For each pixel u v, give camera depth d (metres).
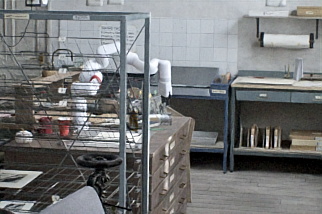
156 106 6.849
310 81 8.237
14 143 4.793
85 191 2.425
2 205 4.353
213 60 8.676
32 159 4.723
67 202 2.301
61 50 9.004
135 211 4.642
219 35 8.624
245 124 8.720
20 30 9.084
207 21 8.628
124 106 3.881
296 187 7.503
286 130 8.640
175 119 5.747
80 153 4.520
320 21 8.402
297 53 8.497
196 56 8.707
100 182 2.522
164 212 5.057
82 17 3.857
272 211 6.683
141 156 4.573
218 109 8.755
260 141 8.350
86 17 3.853
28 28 9.061
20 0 9.032
